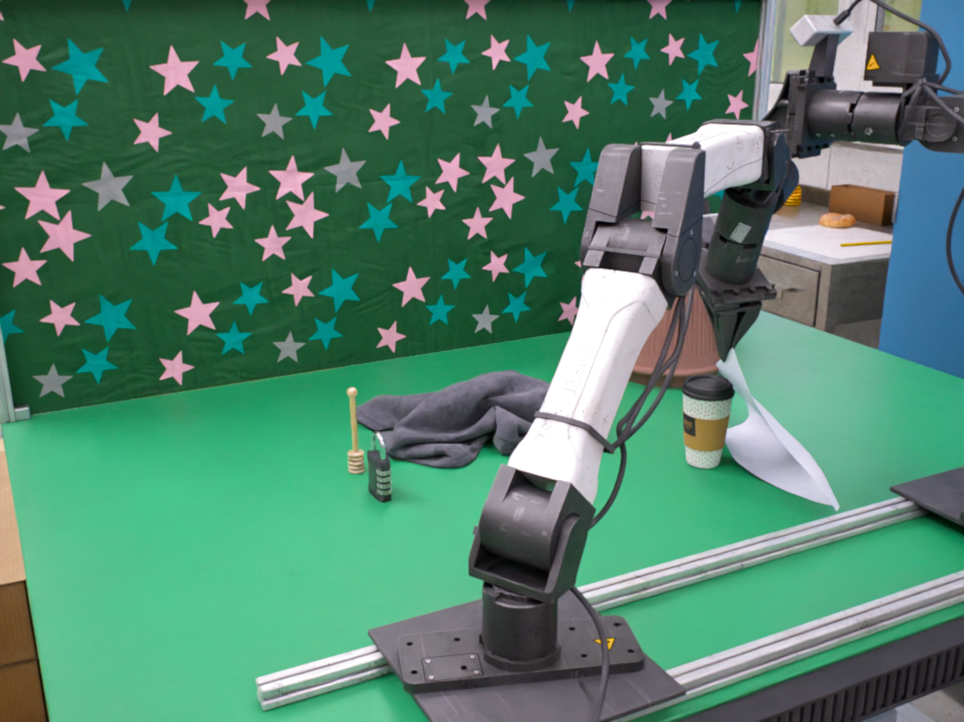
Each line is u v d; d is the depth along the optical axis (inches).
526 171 67.76
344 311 64.64
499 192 67.28
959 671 36.76
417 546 42.91
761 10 72.59
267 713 32.51
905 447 52.74
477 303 68.89
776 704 33.01
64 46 53.26
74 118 54.43
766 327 73.80
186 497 47.49
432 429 52.24
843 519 43.65
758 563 41.28
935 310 79.98
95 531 44.32
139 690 33.66
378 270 64.91
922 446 52.85
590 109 68.65
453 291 67.80
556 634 32.84
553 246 70.37
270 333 62.81
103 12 53.64
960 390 60.91
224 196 59.19
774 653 34.33
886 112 43.67
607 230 35.42
